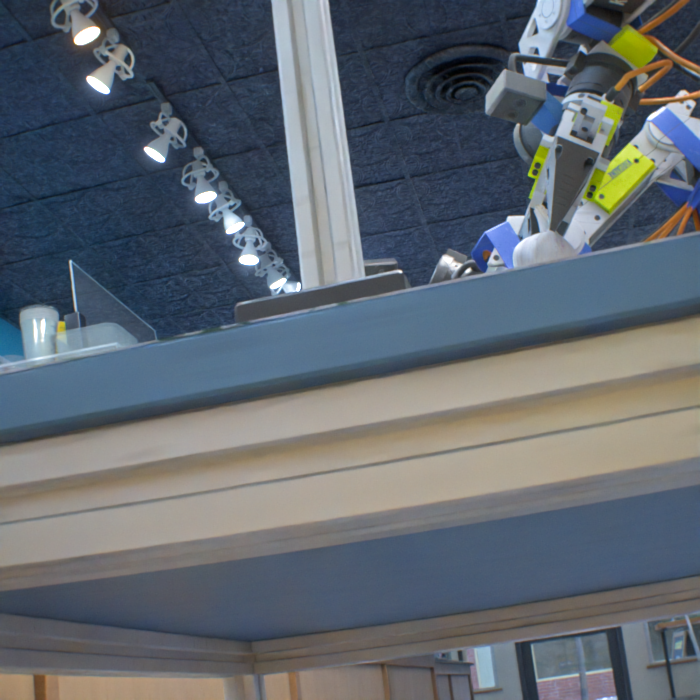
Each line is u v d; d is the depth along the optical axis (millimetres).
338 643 1404
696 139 1128
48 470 365
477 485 326
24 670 887
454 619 1374
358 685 3358
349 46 4382
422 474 332
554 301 327
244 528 341
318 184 399
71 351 2392
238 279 6554
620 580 1220
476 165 5492
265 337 348
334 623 1291
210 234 5930
